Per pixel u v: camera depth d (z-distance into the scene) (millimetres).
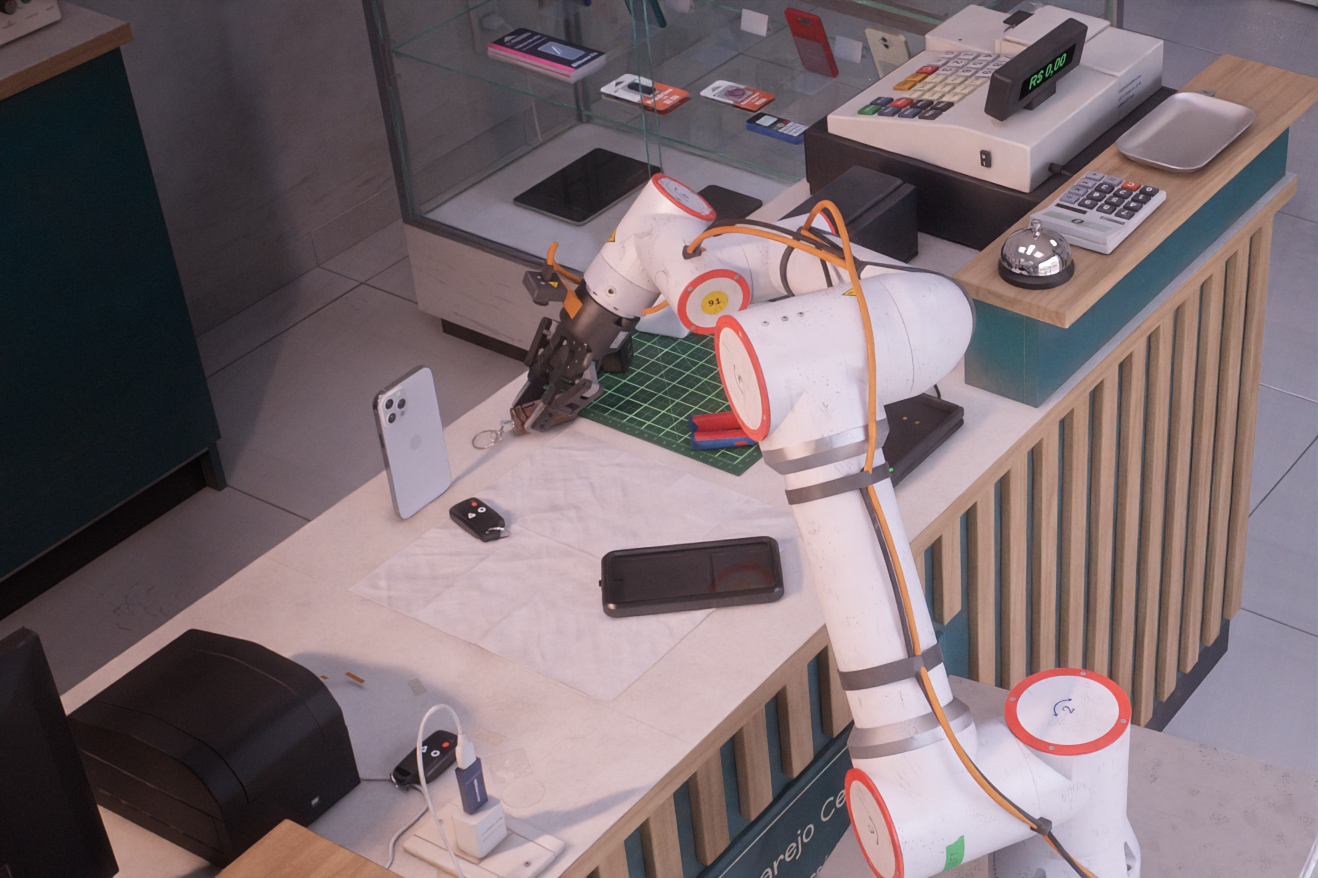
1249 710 3435
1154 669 3183
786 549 2320
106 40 3239
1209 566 3280
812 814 2391
